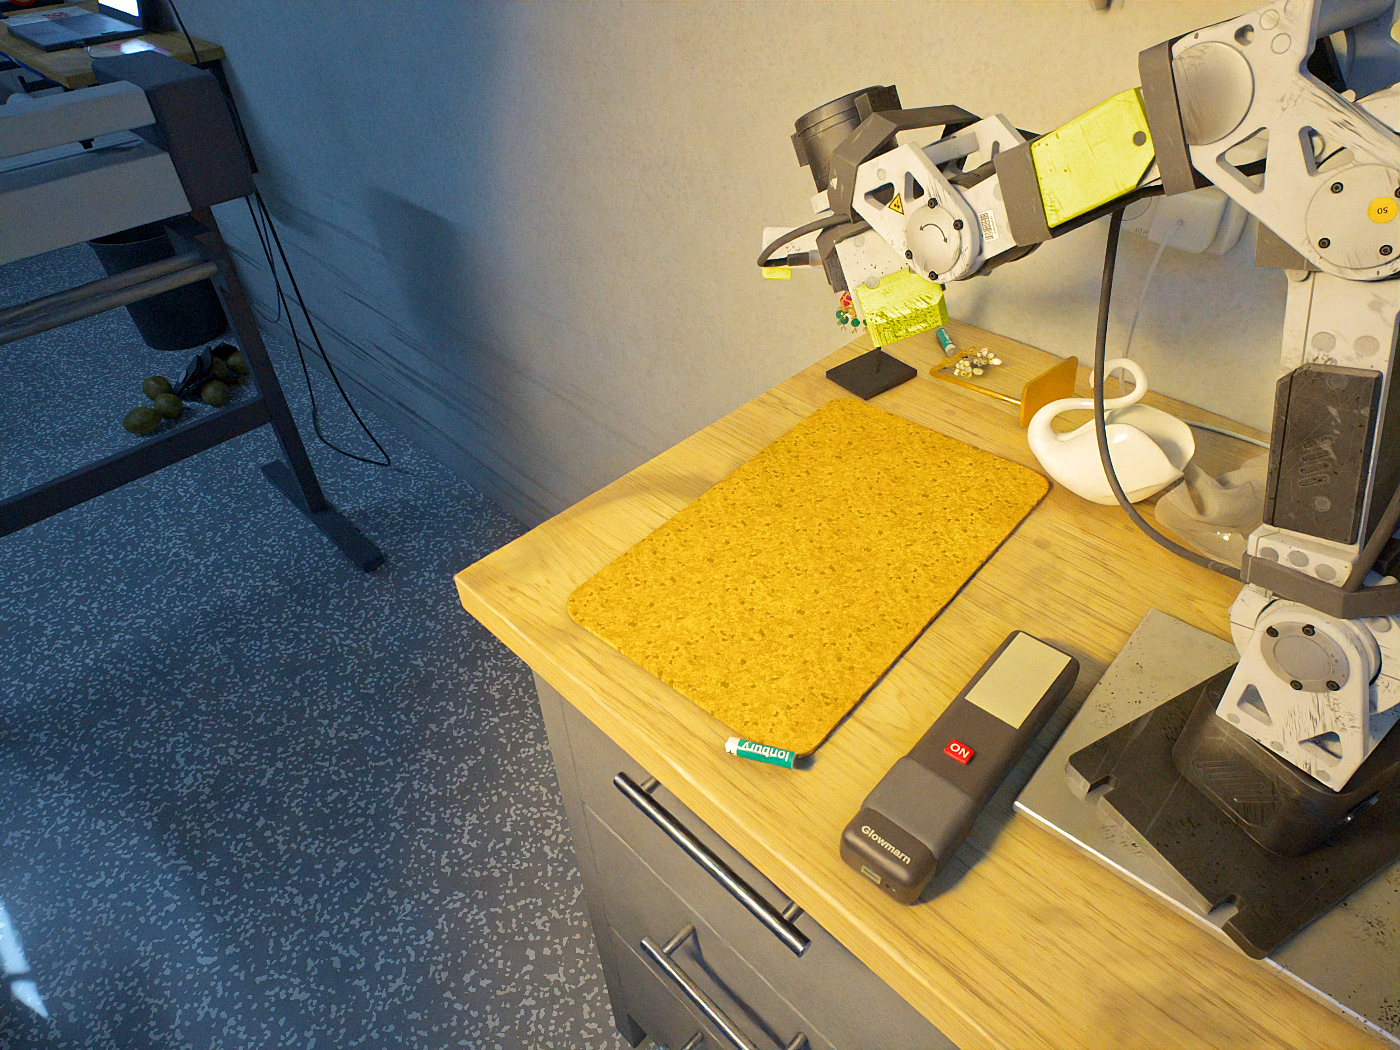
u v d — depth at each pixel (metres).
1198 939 0.451
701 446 0.792
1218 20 0.682
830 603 0.633
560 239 1.460
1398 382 0.356
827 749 0.545
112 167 1.436
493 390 1.916
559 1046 1.249
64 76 1.898
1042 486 0.727
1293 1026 0.419
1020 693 0.535
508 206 1.525
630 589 0.650
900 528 0.692
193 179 1.516
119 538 2.127
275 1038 1.268
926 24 0.848
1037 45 0.785
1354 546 0.383
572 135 1.309
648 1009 1.064
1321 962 0.433
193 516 2.182
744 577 0.656
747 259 1.172
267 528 2.138
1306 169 0.329
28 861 1.490
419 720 1.688
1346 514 0.377
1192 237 0.709
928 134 0.901
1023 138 0.497
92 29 2.182
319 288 2.384
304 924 1.394
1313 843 0.459
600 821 0.834
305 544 2.089
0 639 1.884
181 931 1.391
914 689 0.578
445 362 2.026
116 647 1.856
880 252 0.530
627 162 1.250
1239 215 0.711
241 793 1.578
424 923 1.389
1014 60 0.806
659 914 0.840
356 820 1.530
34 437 2.472
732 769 0.536
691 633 0.615
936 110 0.522
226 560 2.054
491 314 1.756
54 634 1.891
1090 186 0.403
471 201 1.604
